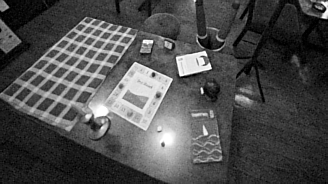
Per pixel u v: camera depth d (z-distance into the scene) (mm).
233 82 852
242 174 961
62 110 697
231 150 1048
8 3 1589
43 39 1631
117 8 1958
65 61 876
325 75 1428
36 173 905
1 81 1287
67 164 947
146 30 1252
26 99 718
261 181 940
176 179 563
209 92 733
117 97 759
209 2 2269
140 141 641
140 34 1066
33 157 957
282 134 1129
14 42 1440
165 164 592
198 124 686
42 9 1913
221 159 602
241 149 1055
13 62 1420
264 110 1246
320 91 1380
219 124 702
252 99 1305
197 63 895
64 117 677
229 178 945
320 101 1315
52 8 1992
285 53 1523
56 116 677
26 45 1559
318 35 1894
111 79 827
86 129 659
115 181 908
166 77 849
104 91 779
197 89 814
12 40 1422
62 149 998
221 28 1159
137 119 696
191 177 569
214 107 754
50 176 901
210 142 640
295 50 1708
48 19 1847
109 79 826
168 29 1266
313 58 1641
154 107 736
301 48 1661
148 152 616
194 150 618
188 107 748
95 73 836
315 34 1904
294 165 1001
